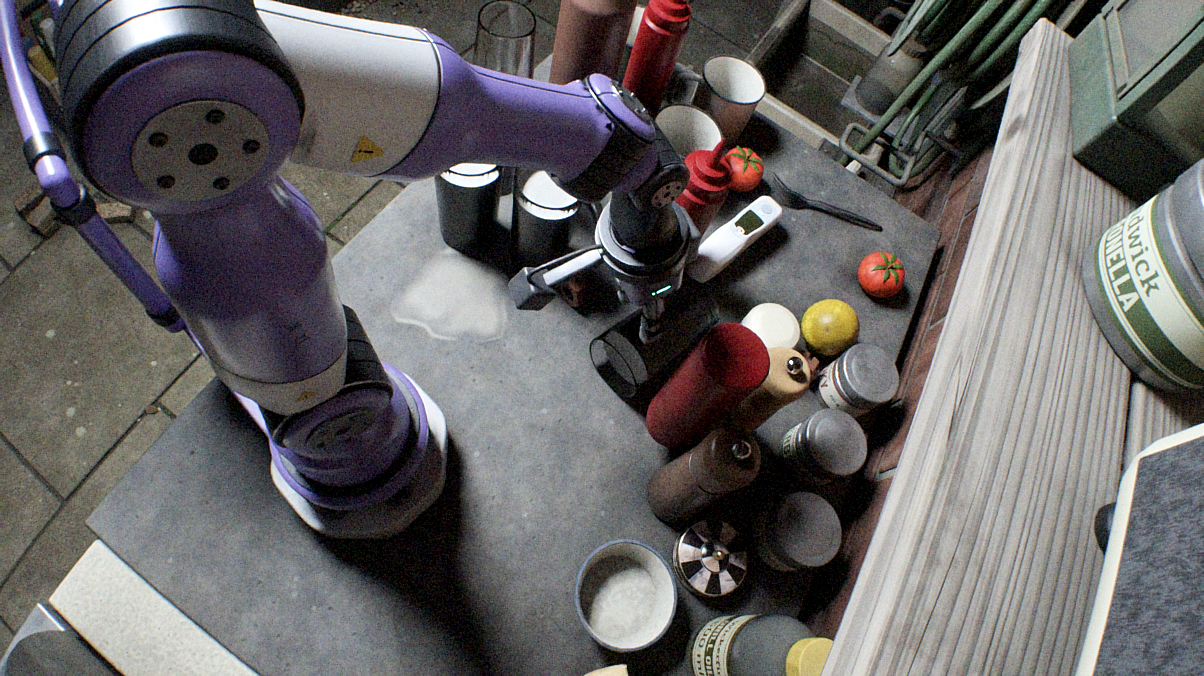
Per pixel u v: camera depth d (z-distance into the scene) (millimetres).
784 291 738
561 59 638
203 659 454
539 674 510
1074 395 218
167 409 1340
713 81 810
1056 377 220
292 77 162
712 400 452
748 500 618
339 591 501
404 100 198
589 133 284
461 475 565
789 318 646
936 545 180
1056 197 267
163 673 442
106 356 1350
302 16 174
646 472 606
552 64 663
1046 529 191
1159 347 216
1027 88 304
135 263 393
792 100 1836
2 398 1245
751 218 721
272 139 168
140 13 132
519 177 578
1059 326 231
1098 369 227
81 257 1430
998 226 248
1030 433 206
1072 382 221
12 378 1270
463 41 2018
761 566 592
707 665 484
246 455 528
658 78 711
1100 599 161
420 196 679
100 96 130
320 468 391
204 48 139
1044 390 216
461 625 513
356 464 399
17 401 1253
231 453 525
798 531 546
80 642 426
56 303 1368
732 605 571
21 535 1148
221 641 464
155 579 469
